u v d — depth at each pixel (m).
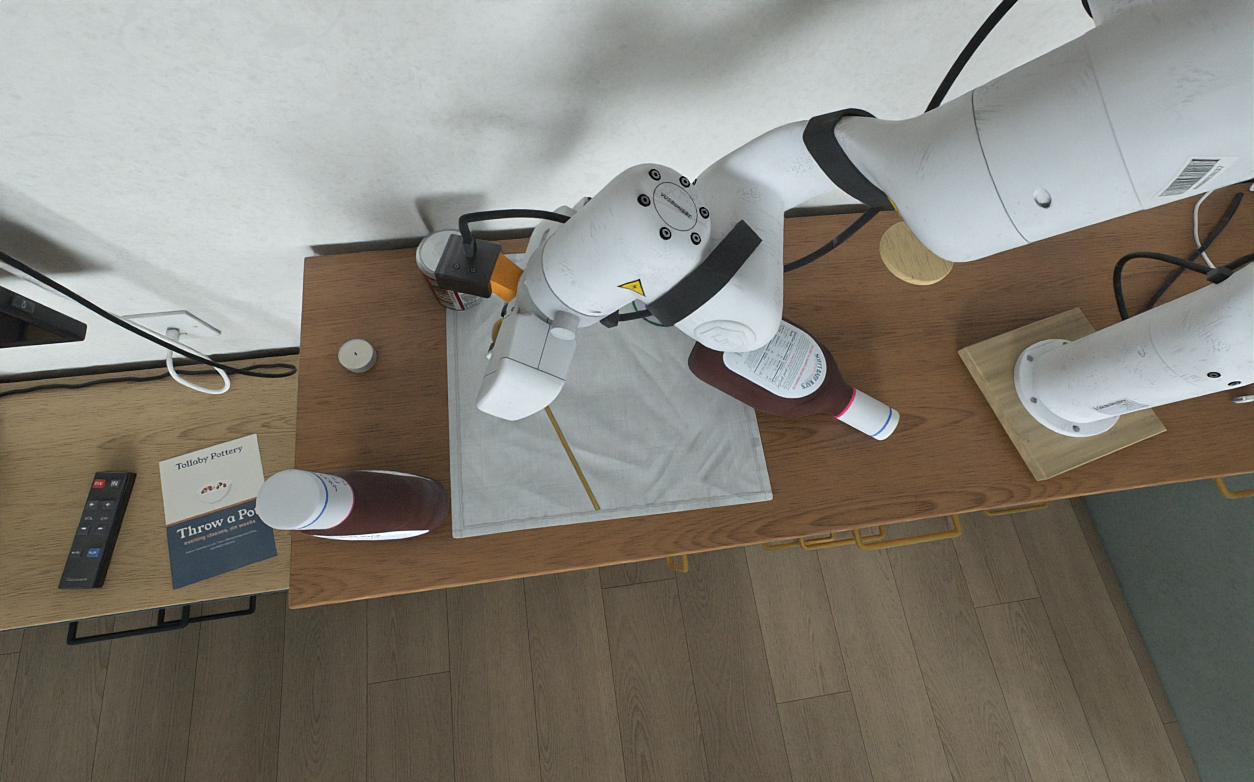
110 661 1.215
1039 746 1.286
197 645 1.236
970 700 1.308
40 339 0.616
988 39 0.521
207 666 1.223
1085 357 0.595
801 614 1.346
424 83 0.483
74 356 0.896
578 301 0.393
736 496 0.619
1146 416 0.669
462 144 0.561
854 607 1.360
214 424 0.916
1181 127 0.208
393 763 1.187
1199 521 1.224
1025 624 1.374
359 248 0.713
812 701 1.284
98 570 0.816
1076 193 0.237
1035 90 0.236
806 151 0.358
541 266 0.401
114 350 0.894
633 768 1.215
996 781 1.256
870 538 0.916
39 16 0.387
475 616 1.295
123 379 0.924
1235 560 1.167
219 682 1.215
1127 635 1.383
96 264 0.668
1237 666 1.186
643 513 0.606
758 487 0.624
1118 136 0.218
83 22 0.395
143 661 1.219
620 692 1.263
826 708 1.281
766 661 1.306
